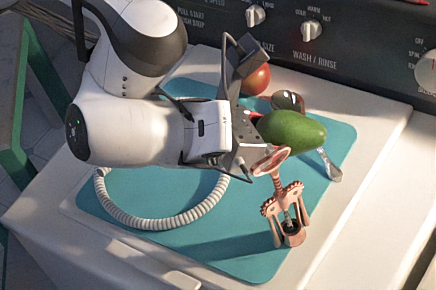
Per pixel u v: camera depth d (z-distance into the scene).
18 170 1.368
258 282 1.034
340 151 1.152
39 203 1.268
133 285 1.112
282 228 1.057
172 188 1.185
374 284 1.017
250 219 1.109
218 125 0.876
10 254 1.987
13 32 1.535
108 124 0.856
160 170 1.216
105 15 0.844
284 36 1.287
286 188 0.993
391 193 1.110
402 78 1.181
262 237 1.082
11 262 1.968
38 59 1.654
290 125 0.983
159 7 0.860
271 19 1.284
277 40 1.301
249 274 1.046
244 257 1.067
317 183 1.123
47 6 2.535
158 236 1.128
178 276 1.078
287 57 1.307
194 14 1.392
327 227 1.072
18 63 1.478
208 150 0.885
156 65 0.852
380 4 1.138
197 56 1.387
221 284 1.051
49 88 1.724
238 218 1.115
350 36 1.202
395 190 1.111
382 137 1.156
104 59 0.878
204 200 1.132
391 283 1.013
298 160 1.161
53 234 1.215
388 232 1.066
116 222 1.166
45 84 1.713
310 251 1.052
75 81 2.755
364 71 1.220
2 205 2.562
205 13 1.373
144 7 0.851
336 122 1.193
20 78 1.474
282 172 1.153
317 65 1.275
